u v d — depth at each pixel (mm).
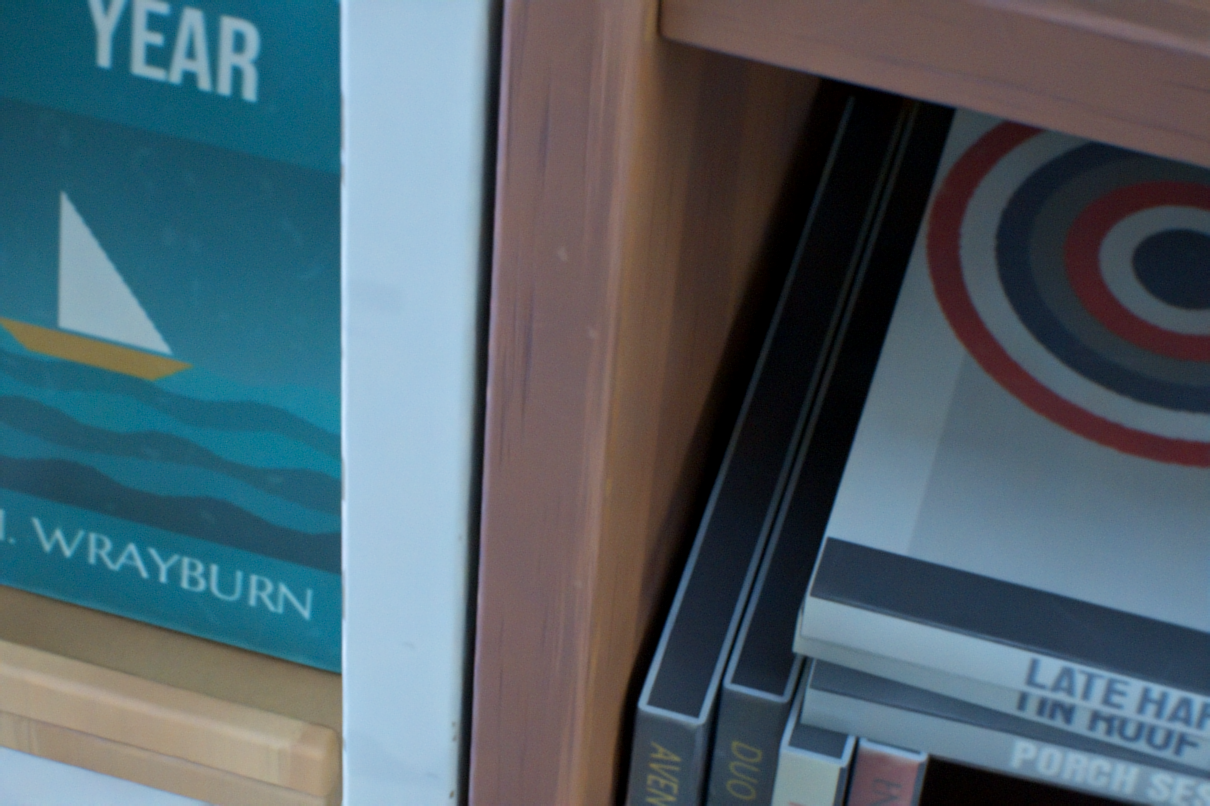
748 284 560
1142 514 515
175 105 601
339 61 587
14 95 610
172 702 651
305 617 664
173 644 678
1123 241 550
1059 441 524
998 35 388
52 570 675
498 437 463
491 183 437
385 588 495
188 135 605
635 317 446
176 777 664
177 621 674
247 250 616
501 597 488
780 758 527
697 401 533
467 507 478
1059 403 528
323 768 648
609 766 540
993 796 676
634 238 429
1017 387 530
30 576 678
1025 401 528
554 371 450
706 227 492
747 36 400
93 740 664
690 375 516
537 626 491
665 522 531
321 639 667
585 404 453
